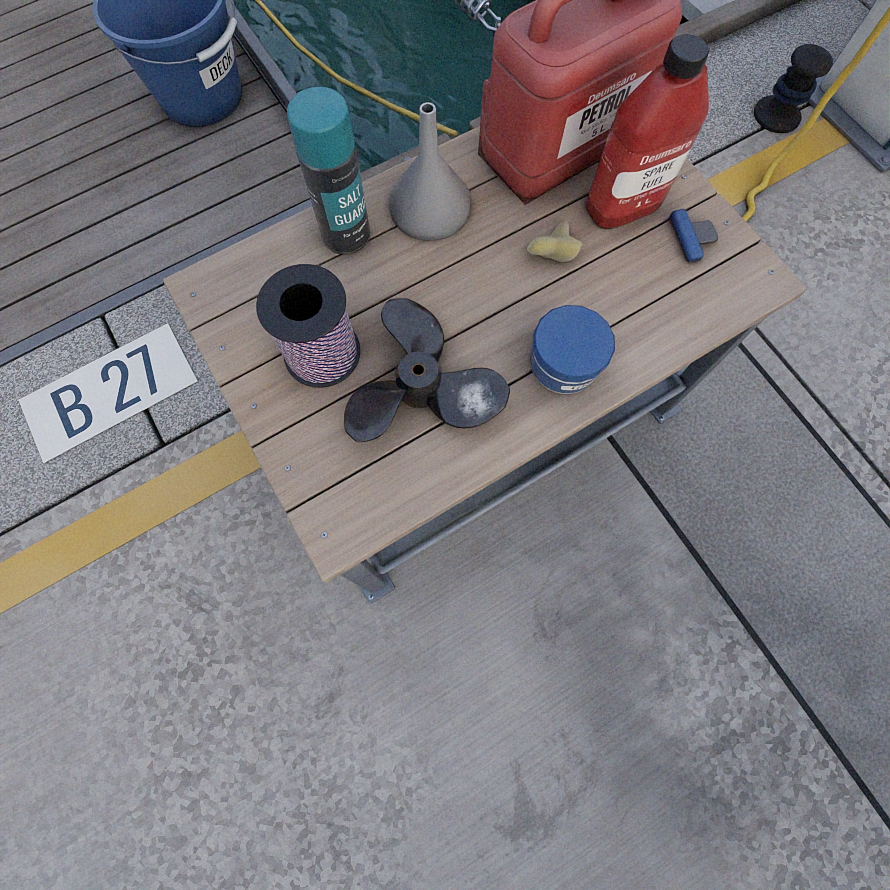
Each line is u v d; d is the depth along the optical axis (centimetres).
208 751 98.0
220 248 129.3
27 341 122.3
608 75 65.7
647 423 116.2
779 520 110.0
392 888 91.8
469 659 102.6
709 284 75.4
